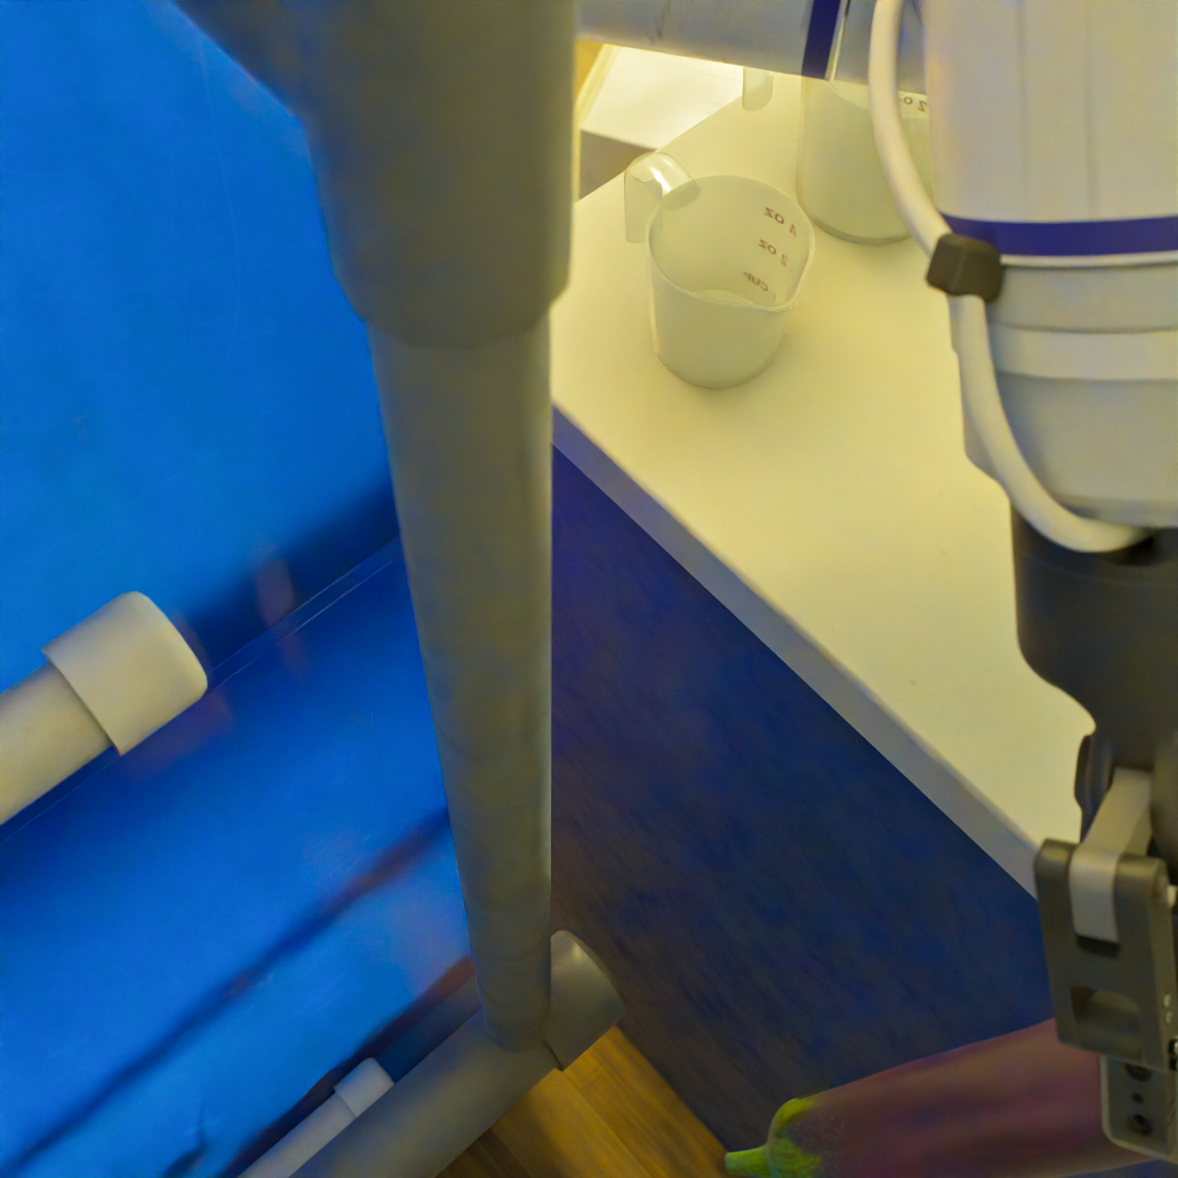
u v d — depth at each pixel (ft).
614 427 1.964
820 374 2.014
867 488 1.925
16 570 1.280
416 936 2.899
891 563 1.870
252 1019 2.549
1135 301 0.916
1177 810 1.060
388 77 0.630
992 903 1.951
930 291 2.090
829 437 1.963
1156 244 0.895
